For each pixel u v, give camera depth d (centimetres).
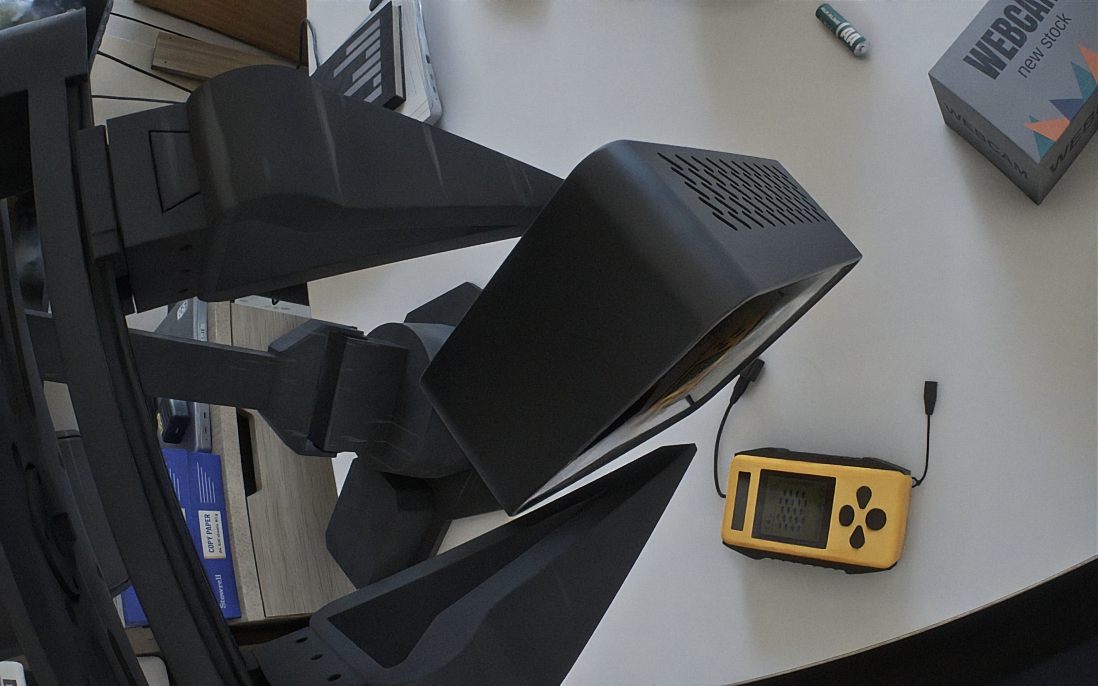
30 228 84.1
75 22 7.3
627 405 10.5
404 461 53.3
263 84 7.9
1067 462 31.1
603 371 10.6
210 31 182.7
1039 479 32.1
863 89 42.0
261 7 181.5
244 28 186.7
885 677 40.3
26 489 7.1
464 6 70.9
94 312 7.3
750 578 43.0
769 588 42.0
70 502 10.0
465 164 10.8
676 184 10.4
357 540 60.5
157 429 91.9
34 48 6.9
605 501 11.9
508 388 11.9
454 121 68.4
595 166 10.1
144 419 7.6
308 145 8.3
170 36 161.2
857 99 42.3
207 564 73.1
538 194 11.7
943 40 38.3
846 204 42.3
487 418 12.4
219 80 7.7
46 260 6.9
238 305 91.2
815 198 43.7
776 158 45.9
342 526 62.2
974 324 36.1
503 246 61.2
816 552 37.5
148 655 75.4
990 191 36.0
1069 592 35.2
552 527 12.4
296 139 8.1
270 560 79.3
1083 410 30.9
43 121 7.0
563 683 50.8
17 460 7.2
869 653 44.3
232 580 75.0
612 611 49.2
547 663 9.6
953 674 36.4
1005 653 34.8
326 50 94.1
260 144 7.8
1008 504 33.2
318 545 86.0
